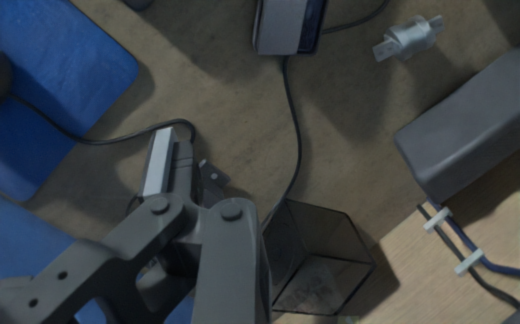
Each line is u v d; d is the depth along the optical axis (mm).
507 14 366
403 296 433
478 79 371
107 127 336
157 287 111
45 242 352
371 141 409
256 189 407
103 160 351
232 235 96
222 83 340
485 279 380
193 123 354
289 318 519
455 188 369
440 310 395
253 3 311
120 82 315
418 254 448
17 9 263
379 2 333
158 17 299
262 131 374
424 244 449
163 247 102
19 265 309
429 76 384
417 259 445
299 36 307
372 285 466
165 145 133
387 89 381
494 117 338
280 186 412
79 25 283
